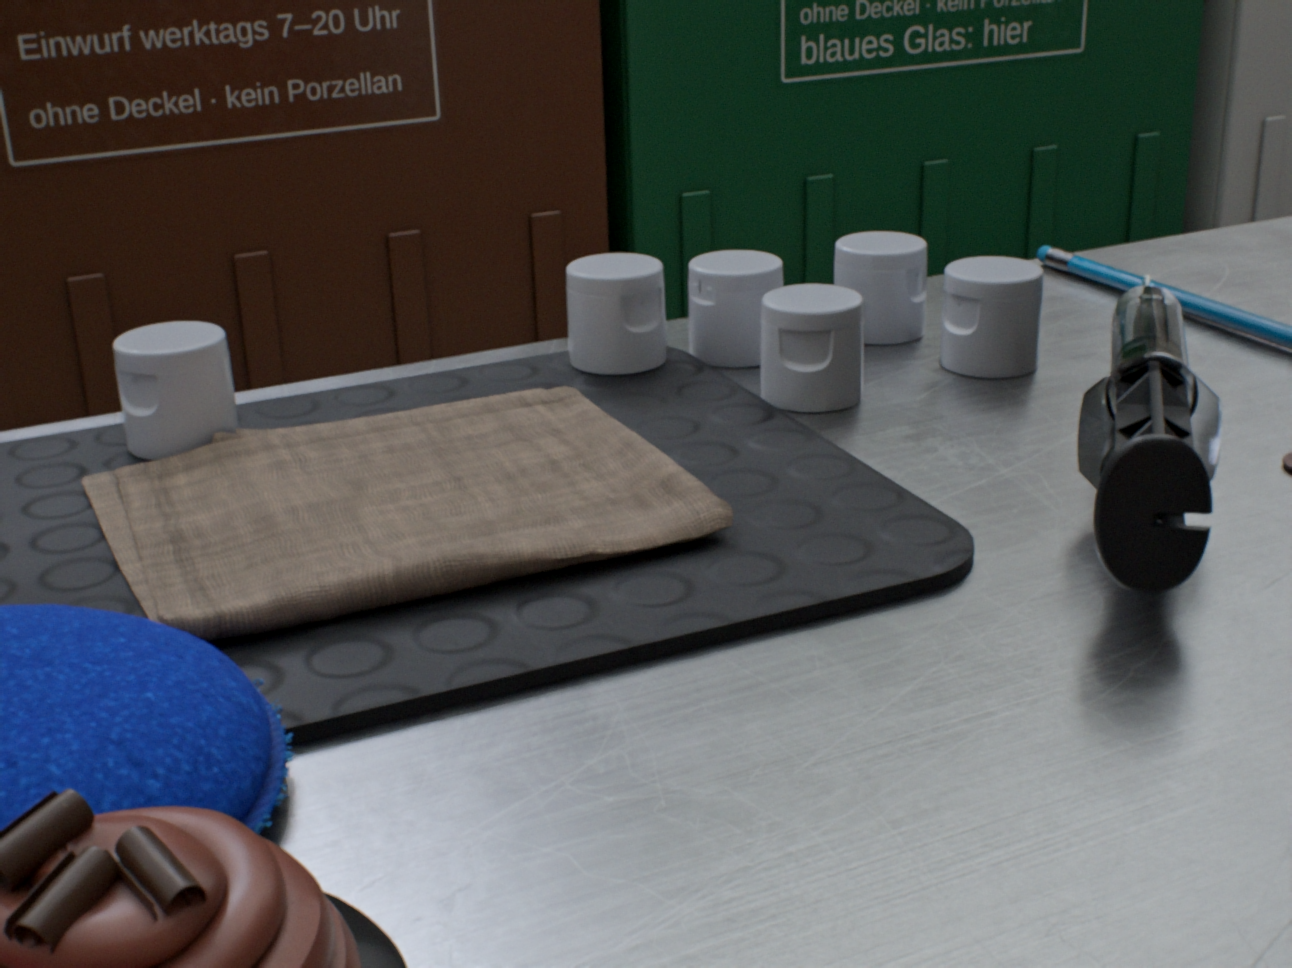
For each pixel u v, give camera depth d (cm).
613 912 27.4
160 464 45.4
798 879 28.1
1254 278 62.0
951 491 43.7
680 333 57.6
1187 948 26.1
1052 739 32.0
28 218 213.1
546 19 235.8
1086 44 277.4
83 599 38.1
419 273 239.0
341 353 238.5
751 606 36.8
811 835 29.3
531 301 249.5
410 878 28.4
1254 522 41.3
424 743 32.6
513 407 48.3
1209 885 27.6
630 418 48.5
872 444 47.1
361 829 29.8
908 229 274.9
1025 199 283.0
